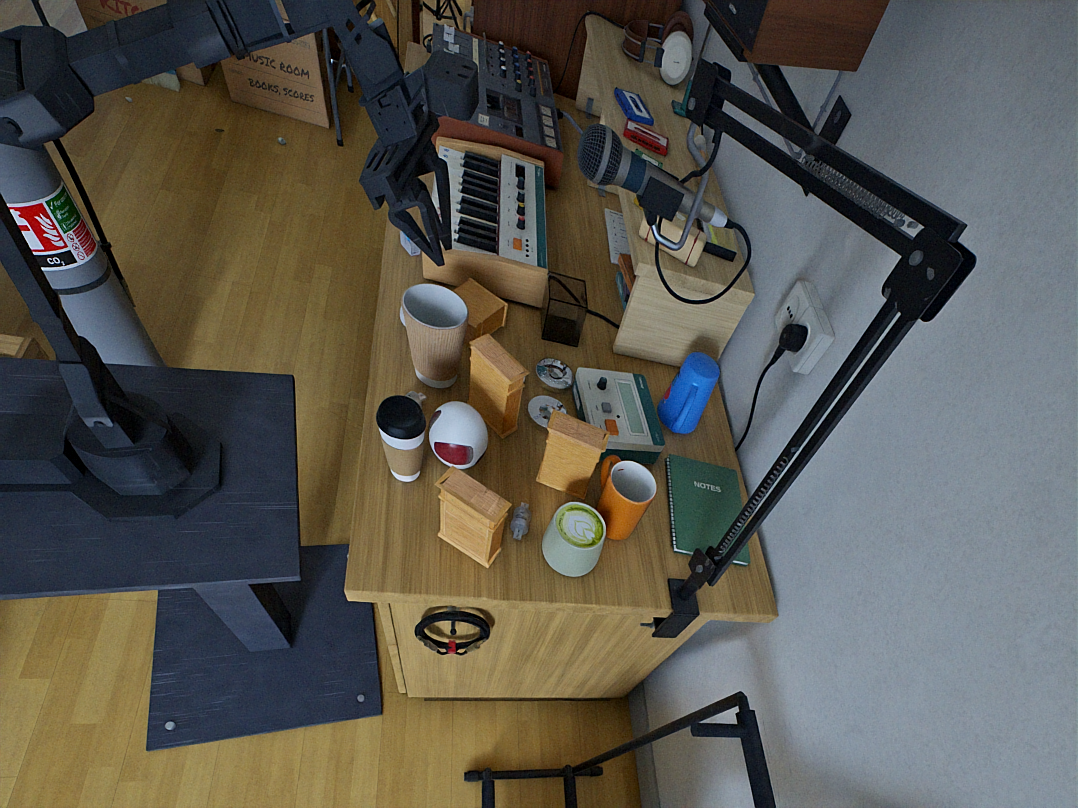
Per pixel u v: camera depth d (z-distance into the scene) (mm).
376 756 1252
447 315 773
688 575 797
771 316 894
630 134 973
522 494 769
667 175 622
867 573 676
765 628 890
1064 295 465
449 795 1263
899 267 386
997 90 527
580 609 733
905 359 627
